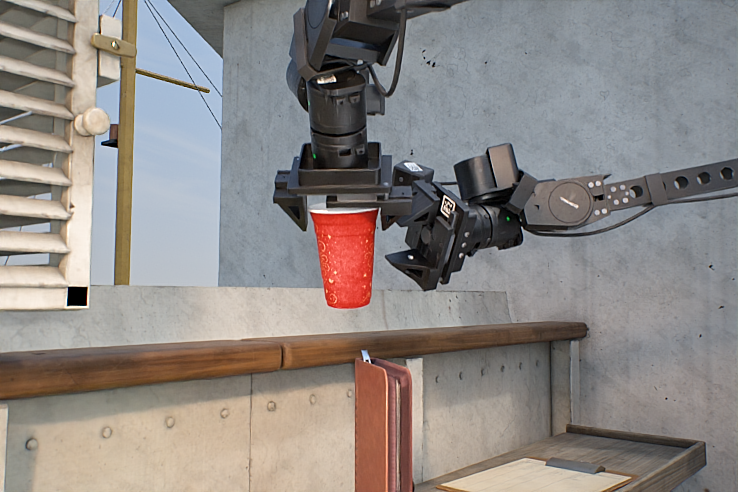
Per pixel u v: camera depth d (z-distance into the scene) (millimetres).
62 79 624
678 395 1684
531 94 1977
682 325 1688
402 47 556
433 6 532
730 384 1615
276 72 2656
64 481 802
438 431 1396
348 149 692
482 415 1531
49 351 805
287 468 1073
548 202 825
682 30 1727
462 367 1476
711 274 1654
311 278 2478
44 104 619
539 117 1957
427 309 1652
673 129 1727
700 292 1667
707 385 1645
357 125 677
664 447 1522
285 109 2613
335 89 641
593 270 1834
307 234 2503
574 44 1904
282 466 1065
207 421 961
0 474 686
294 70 716
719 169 837
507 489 1168
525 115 1985
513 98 2012
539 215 825
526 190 825
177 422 923
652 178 841
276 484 1054
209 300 1164
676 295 1700
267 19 2706
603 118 1841
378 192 702
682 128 1714
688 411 1668
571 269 1873
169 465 911
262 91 2700
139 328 1053
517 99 2004
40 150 684
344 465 1175
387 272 2265
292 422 1086
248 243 2701
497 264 2014
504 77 2035
